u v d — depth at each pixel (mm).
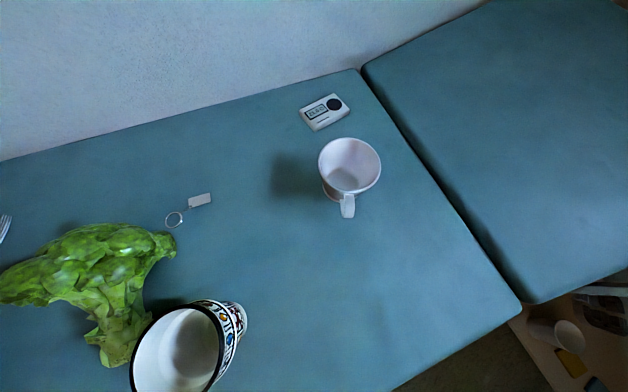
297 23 425
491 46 467
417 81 476
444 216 370
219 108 454
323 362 282
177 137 420
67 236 212
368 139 432
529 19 469
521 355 804
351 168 382
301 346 288
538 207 355
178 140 418
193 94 470
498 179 380
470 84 448
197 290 312
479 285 326
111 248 227
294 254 337
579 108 391
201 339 277
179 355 232
